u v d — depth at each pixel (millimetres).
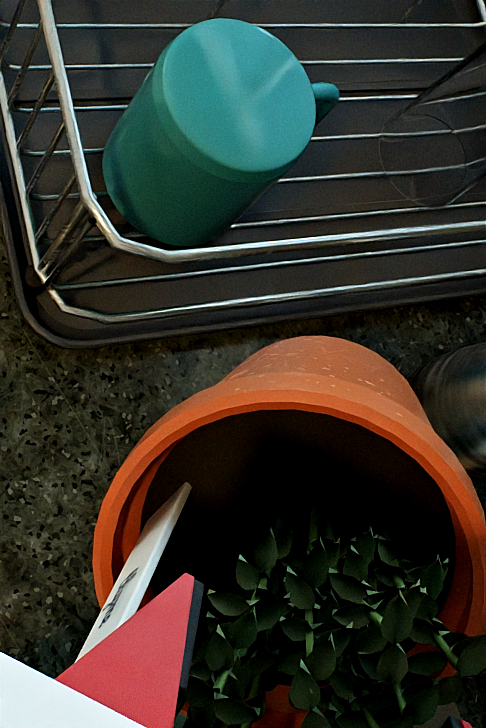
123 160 537
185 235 560
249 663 164
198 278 601
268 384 207
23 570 527
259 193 524
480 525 206
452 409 512
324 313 606
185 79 490
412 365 648
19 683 63
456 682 160
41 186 578
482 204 664
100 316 545
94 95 601
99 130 600
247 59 506
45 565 532
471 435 507
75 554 539
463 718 601
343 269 641
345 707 174
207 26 502
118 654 127
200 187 508
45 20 470
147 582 188
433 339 658
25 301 540
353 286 610
